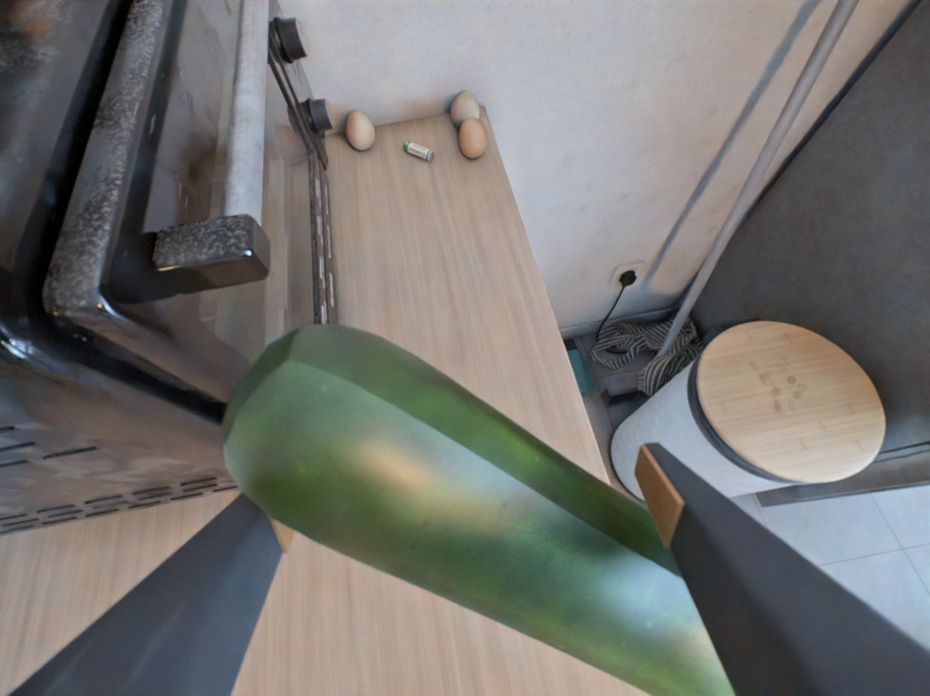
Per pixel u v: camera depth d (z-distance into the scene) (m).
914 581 1.102
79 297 0.142
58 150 0.166
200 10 0.264
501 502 0.083
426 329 0.486
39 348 0.143
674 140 0.780
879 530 1.157
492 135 0.621
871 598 1.092
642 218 0.969
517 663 0.344
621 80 0.654
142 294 0.163
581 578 0.087
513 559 0.084
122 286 0.153
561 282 1.158
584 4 0.549
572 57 0.609
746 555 0.073
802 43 0.652
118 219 0.159
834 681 0.054
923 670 0.055
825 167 0.789
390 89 0.604
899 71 0.645
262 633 0.366
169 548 0.402
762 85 0.707
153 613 0.067
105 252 0.151
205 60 0.257
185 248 0.172
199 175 0.224
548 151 0.751
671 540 0.092
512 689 0.337
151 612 0.068
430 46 0.562
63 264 0.147
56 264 0.147
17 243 0.142
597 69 0.631
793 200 0.869
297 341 0.077
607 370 1.416
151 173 0.183
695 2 0.571
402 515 0.076
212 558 0.077
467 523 0.080
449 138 0.625
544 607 0.088
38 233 0.151
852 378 0.731
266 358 0.076
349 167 0.613
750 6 0.588
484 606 0.089
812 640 0.059
